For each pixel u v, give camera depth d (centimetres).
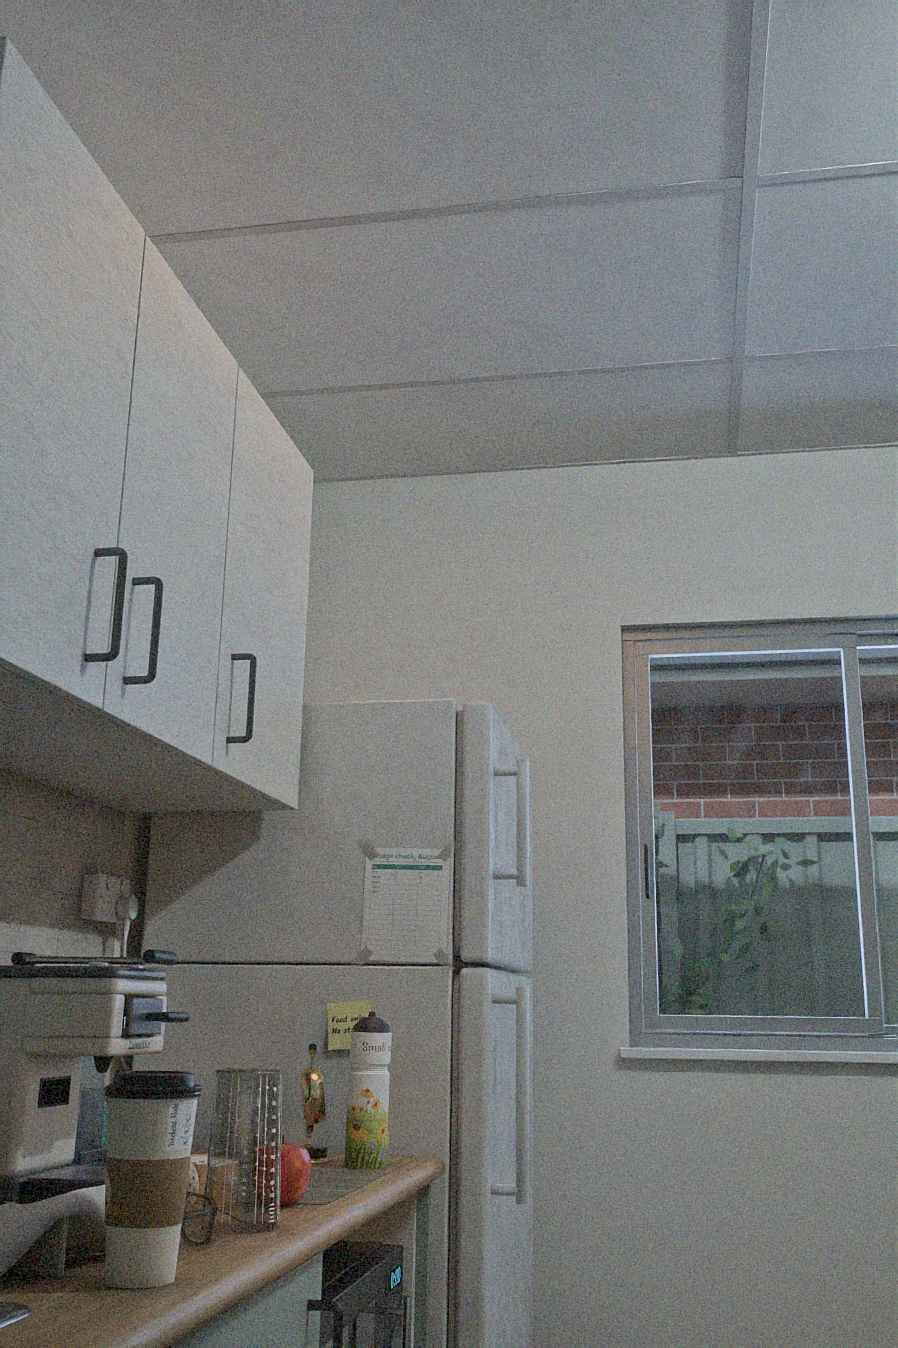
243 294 247.9
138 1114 106.4
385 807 219.4
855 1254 265.2
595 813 299.2
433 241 230.0
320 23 179.5
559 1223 277.2
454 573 321.6
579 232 226.7
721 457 316.5
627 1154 278.3
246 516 198.4
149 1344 92.0
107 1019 137.2
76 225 144.9
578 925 293.1
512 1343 220.4
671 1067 281.4
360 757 222.6
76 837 206.8
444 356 270.3
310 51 184.8
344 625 323.3
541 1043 287.8
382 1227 195.7
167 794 205.3
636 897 295.8
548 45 183.0
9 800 186.8
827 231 225.3
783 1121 274.4
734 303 248.6
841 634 305.0
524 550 319.8
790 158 206.3
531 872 268.8
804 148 203.9
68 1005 138.5
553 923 294.3
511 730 308.2
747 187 213.3
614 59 185.5
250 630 198.5
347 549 328.7
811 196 215.8
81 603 142.9
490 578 319.5
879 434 303.6
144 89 192.9
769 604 304.7
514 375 277.5
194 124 200.4
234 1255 118.3
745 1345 264.5
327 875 218.1
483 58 185.7
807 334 259.5
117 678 151.4
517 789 219.8
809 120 197.5
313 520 332.7
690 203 218.1
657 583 311.2
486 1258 198.1
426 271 239.3
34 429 133.8
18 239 131.8
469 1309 196.0
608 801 299.4
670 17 177.5
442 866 214.7
